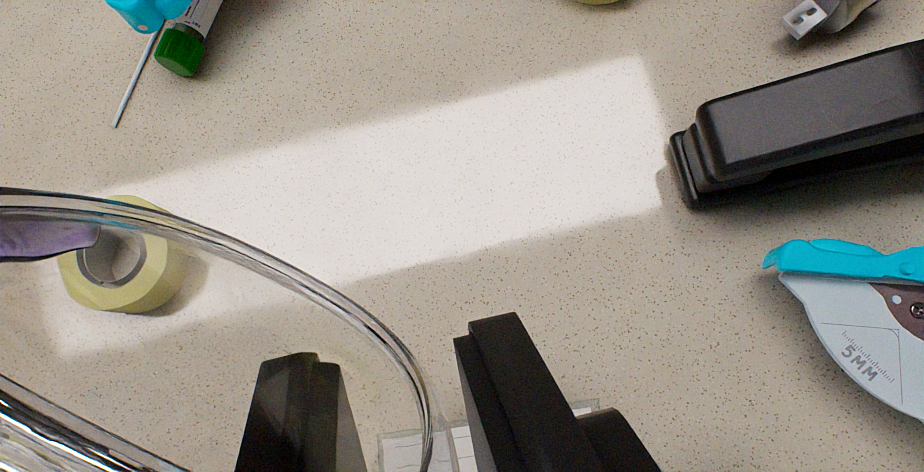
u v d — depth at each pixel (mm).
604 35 307
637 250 281
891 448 252
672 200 284
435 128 305
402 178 300
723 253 277
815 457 254
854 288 242
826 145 229
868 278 241
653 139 292
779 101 236
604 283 279
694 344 269
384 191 300
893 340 236
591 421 58
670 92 296
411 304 286
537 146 297
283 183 306
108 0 274
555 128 298
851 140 228
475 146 300
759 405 261
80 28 339
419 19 319
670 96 296
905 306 238
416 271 289
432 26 318
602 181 290
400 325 284
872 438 253
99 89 329
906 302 239
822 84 232
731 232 278
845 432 255
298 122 313
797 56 294
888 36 292
